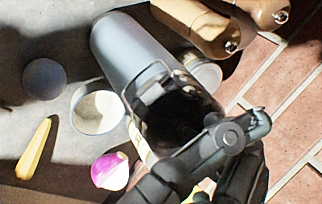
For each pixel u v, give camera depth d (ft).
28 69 1.411
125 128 1.956
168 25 1.440
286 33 1.676
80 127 1.711
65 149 1.888
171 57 1.108
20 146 1.770
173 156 0.604
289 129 1.480
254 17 1.164
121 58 1.158
